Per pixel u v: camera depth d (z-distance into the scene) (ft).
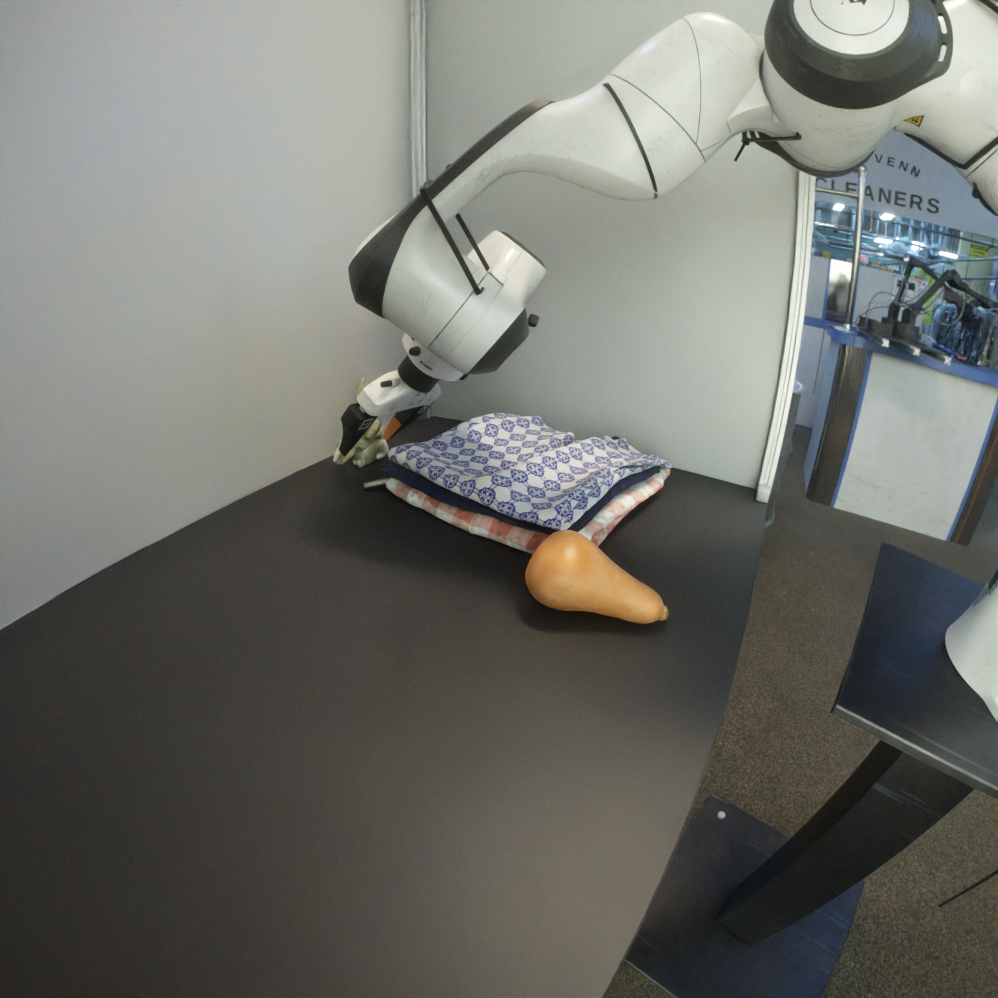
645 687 1.052
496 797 0.816
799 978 1.649
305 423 2.145
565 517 1.424
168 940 0.483
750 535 1.633
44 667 0.979
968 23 0.418
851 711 0.937
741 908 1.914
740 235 1.569
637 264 1.866
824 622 4.641
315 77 1.496
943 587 1.314
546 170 1.063
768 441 1.803
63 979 0.372
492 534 1.598
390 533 1.683
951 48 0.428
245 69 1.241
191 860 0.627
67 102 0.818
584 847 0.711
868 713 0.919
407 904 0.616
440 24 1.714
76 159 0.925
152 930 0.490
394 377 1.853
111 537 1.441
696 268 1.734
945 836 2.167
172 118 1.122
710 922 2.118
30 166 0.818
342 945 0.538
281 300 1.831
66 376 1.161
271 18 1.203
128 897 0.529
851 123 0.650
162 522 1.626
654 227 1.750
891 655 1.076
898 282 8.687
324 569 1.488
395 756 0.899
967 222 7.146
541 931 0.573
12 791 0.636
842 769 2.981
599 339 2.119
